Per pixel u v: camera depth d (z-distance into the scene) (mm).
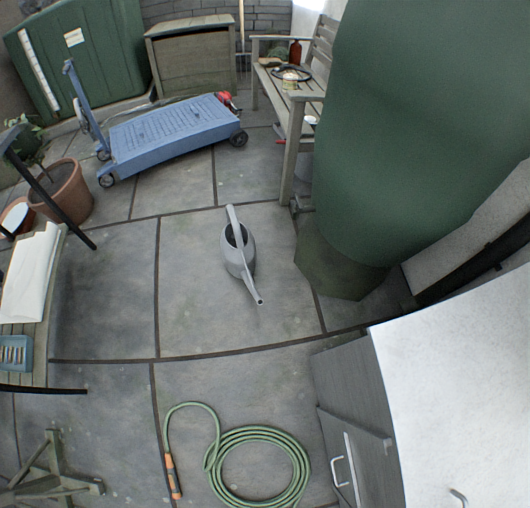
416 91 265
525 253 440
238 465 676
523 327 267
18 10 702
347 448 502
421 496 198
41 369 580
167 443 692
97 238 1130
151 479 609
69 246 1098
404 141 343
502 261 530
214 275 1058
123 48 1273
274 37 1222
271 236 1166
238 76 2152
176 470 644
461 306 323
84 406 723
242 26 1674
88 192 1162
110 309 951
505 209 497
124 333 904
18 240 837
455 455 216
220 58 1556
